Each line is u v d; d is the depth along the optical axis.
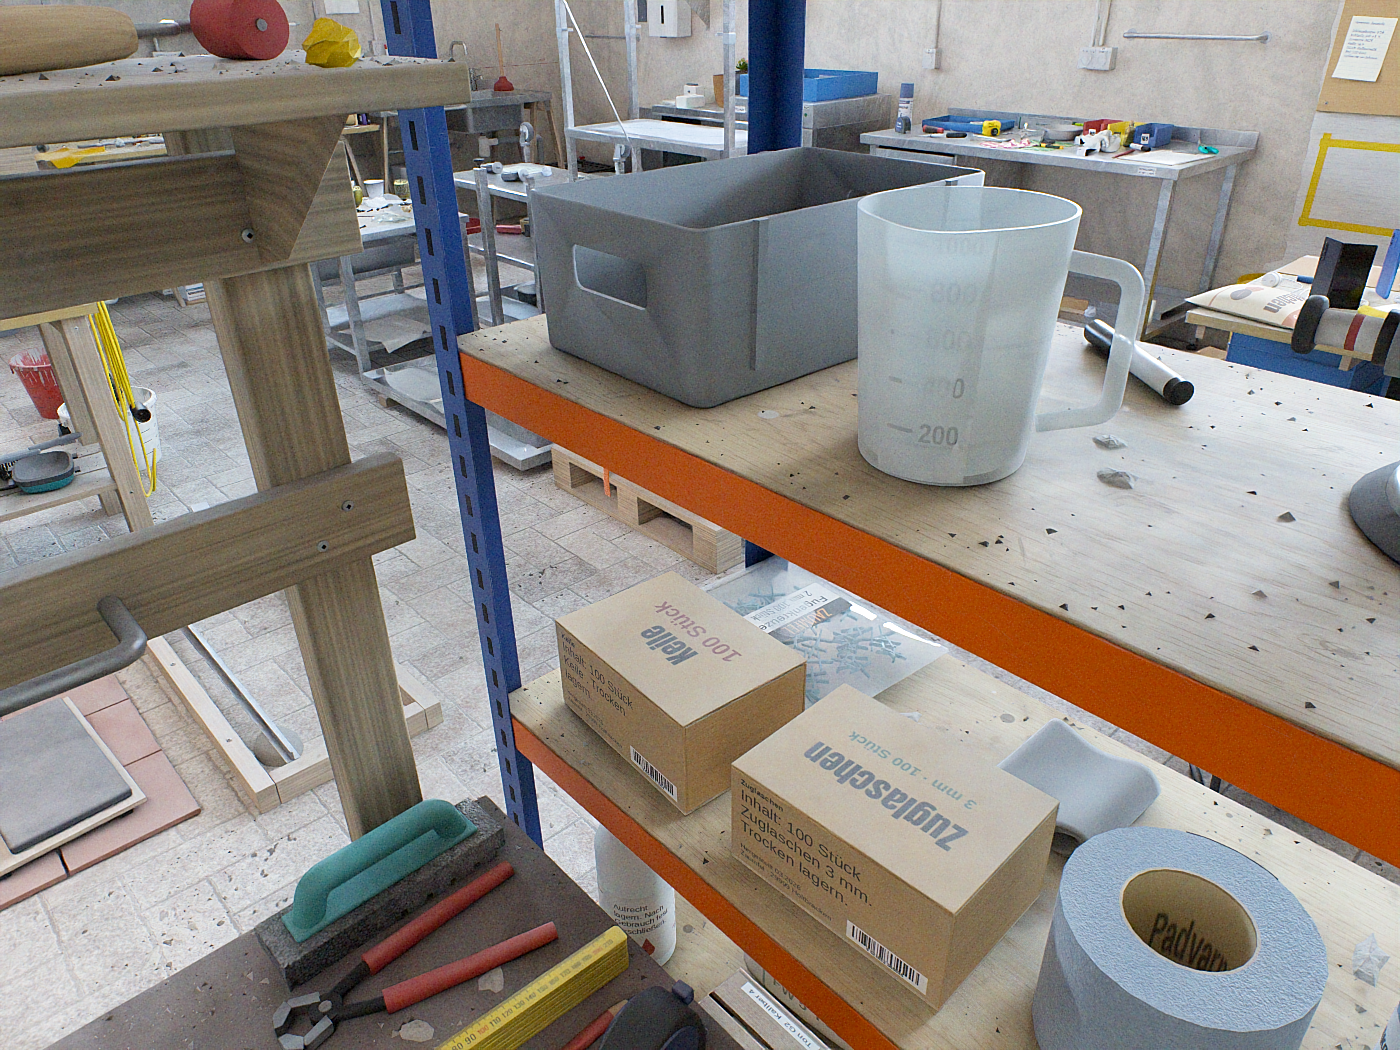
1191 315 2.441
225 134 0.590
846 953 0.721
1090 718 2.227
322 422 0.696
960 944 0.661
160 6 5.285
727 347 0.647
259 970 0.772
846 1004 0.687
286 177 0.534
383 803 0.857
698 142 3.620
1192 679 0.402
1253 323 2.354
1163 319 4.143
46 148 4.811
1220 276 4.286
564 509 3.159
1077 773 0.851
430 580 2.794
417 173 0.727
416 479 3.371
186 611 0.657
